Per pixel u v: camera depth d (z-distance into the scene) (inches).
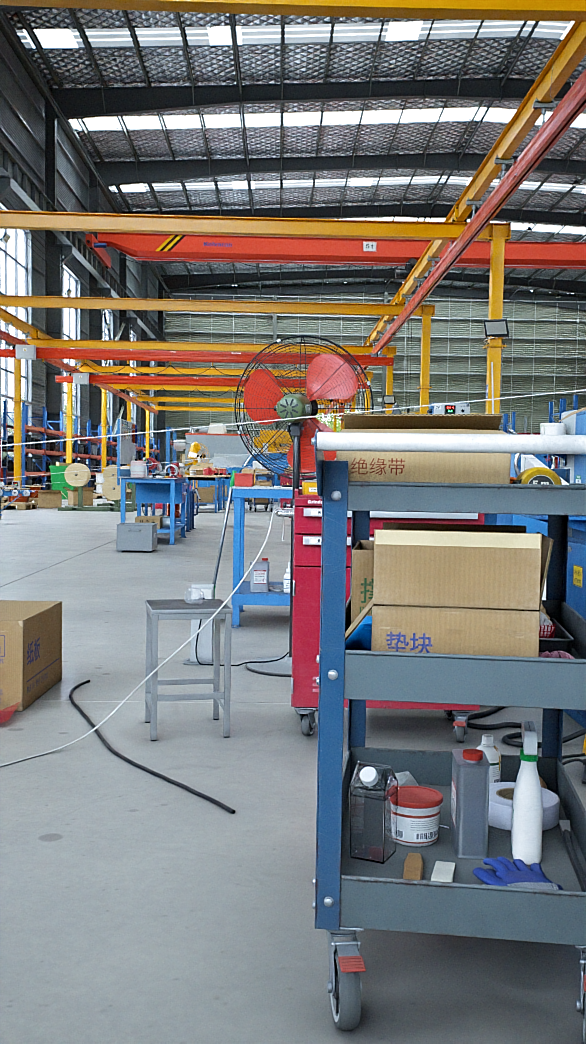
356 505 60.90
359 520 90.24
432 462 60.78
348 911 62.21
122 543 421.27
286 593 224.74
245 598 222.71
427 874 70.38
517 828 72.49
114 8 255.77
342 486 60.82
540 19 257.96
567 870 71.68
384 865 71.82
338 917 62.19
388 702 128.22
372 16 257.25
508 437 55.72
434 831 75.85
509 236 491.30
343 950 61.88
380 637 62.00
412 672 61.00
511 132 381.02
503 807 79.39
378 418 66.73
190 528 589.75
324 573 61.22
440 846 75.69
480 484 59.85
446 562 61.05
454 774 75.27
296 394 172.13
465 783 73.22
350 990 60.70
